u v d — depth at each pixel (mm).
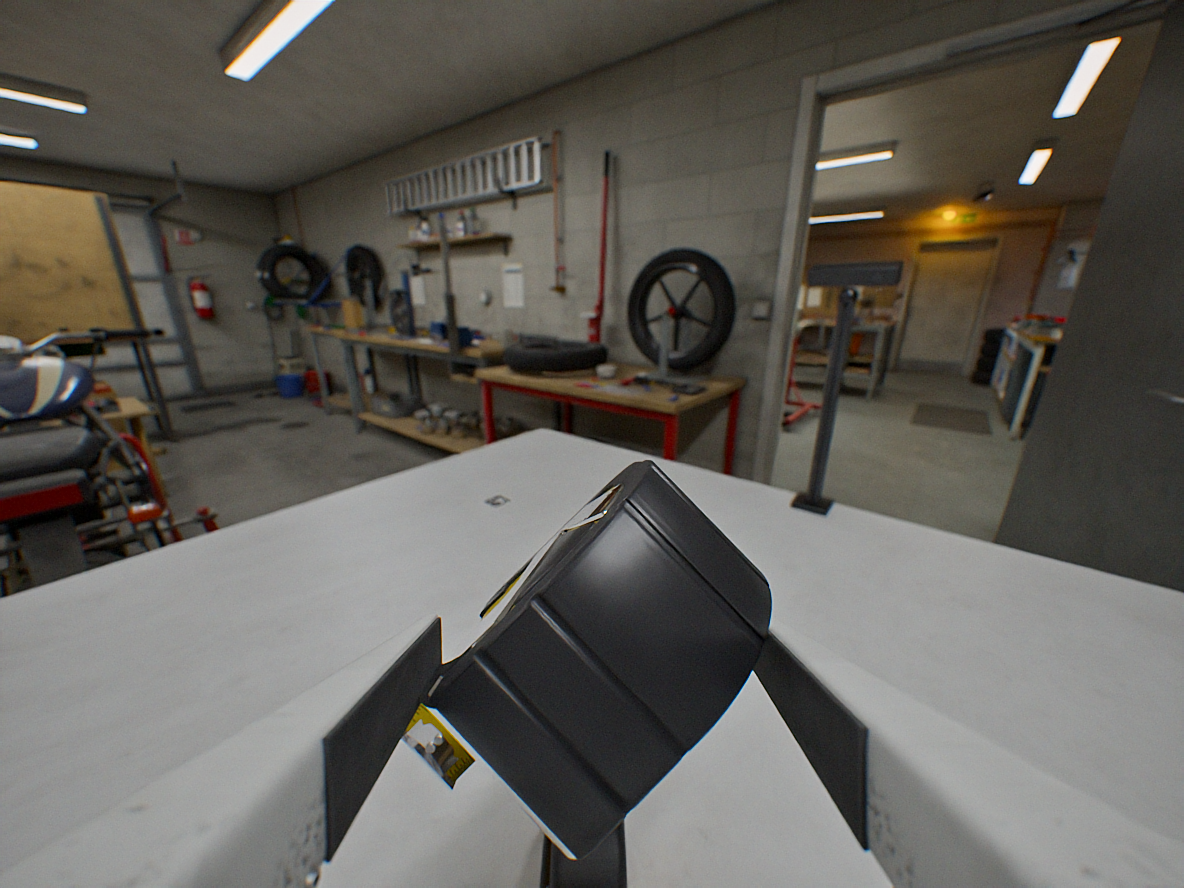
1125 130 3274
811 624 507
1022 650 471
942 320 7103
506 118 2906
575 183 2692
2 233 2886
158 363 5011
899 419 4542
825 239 7705
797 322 4211
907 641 482
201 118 3115
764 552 649
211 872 52
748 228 2137
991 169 4291
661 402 1785
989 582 582
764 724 388
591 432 3103
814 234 7834
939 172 4402
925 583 580
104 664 449
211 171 4465
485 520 738
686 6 1888
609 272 2693
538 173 2727
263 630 495
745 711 400
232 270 5347
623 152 2448
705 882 284
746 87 2000
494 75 2489
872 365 7218
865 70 1721
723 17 1962
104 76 2517
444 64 2372
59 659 454
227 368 5493
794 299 2128
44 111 3005
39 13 1952
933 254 6978
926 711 77
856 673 91
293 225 5348
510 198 3052
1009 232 6324
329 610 526
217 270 5240
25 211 2938
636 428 2848
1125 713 400
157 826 55
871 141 3527
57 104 2689
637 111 2342
